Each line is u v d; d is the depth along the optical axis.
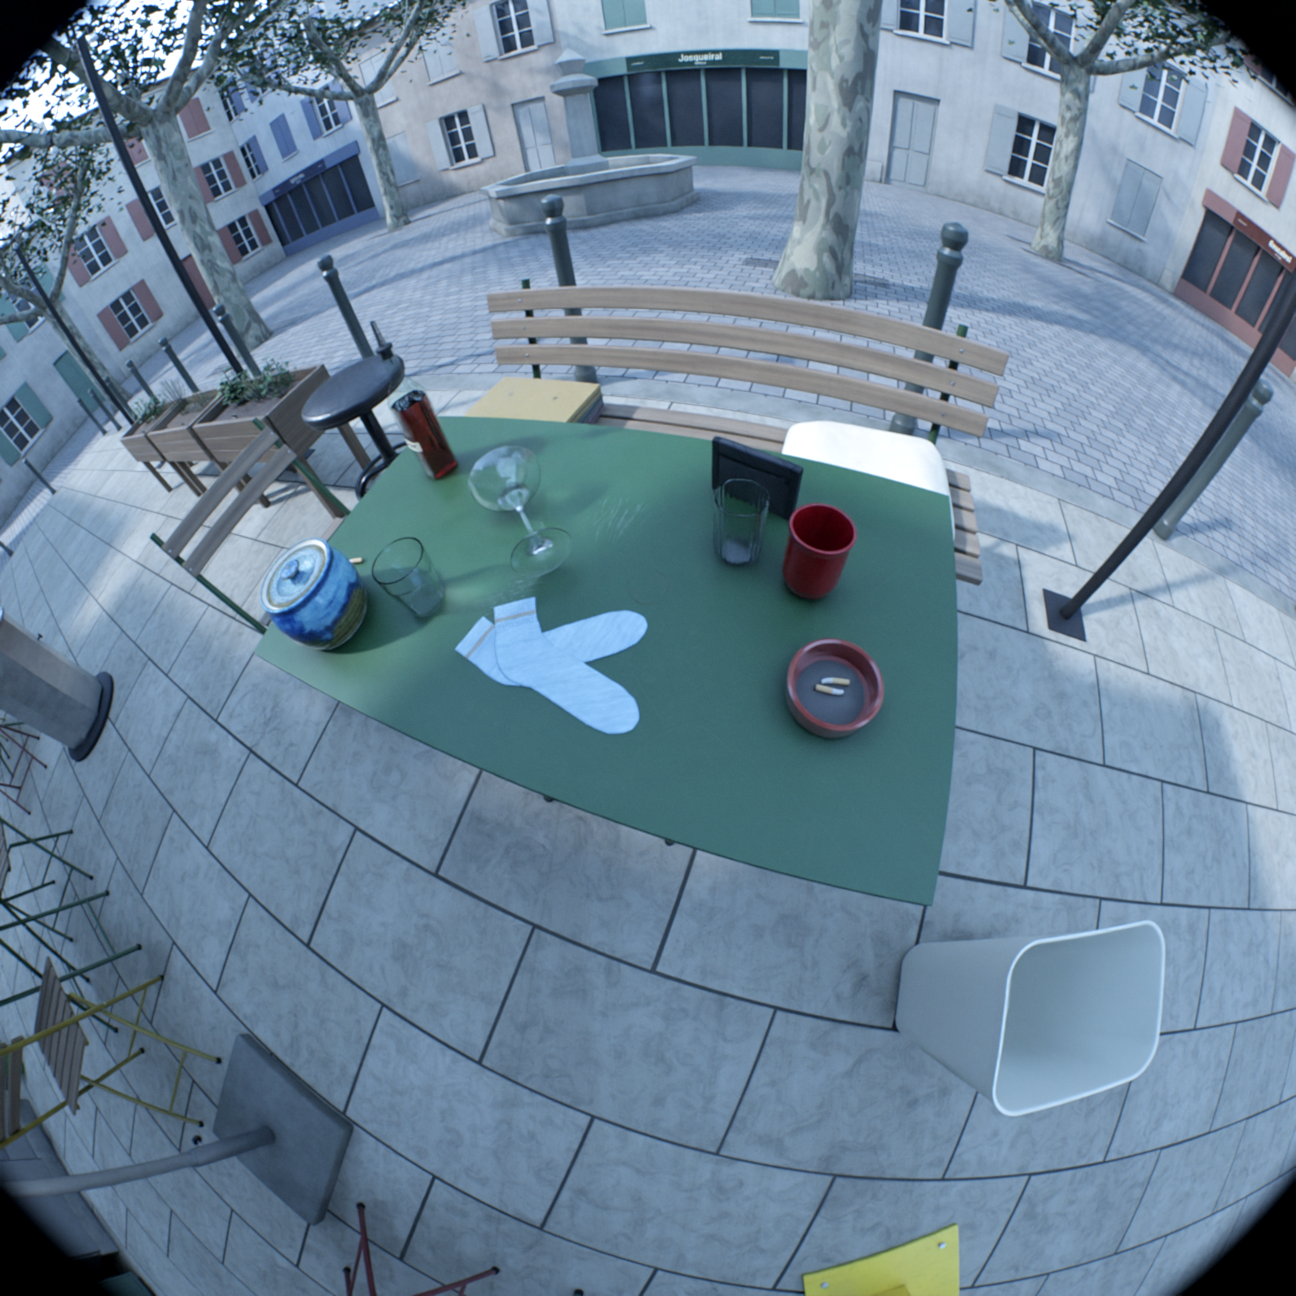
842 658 0.521
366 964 0.968
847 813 0.443
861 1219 0.525
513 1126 0.747
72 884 1.010
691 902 1.024
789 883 1.020
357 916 1.037
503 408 1.166
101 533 2.502
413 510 0.738
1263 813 0.744
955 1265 0.352
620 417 1.240
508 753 0.510
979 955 0.587
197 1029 0.798
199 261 2.908
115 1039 0.690
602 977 0.946
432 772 1.241
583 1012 0.904
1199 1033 0.485
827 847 0.428
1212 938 0.629
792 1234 0.532
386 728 1.321
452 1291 0.426
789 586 0.575
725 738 0.498
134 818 1.186
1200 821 0.833
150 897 1.025
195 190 2.277
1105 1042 0.421
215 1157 0.408
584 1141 0.728
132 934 0.939
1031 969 0.724
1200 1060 0.430
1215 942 0.617
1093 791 0.987
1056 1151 0.481
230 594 1.731
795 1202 0.587
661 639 0.566
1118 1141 0.413
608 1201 0.630
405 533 0.711
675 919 1.007
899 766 0.459
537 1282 0.474
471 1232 0.561
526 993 0.933
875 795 0.448
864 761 0.467
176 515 2.250
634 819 0.463
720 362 1.090
